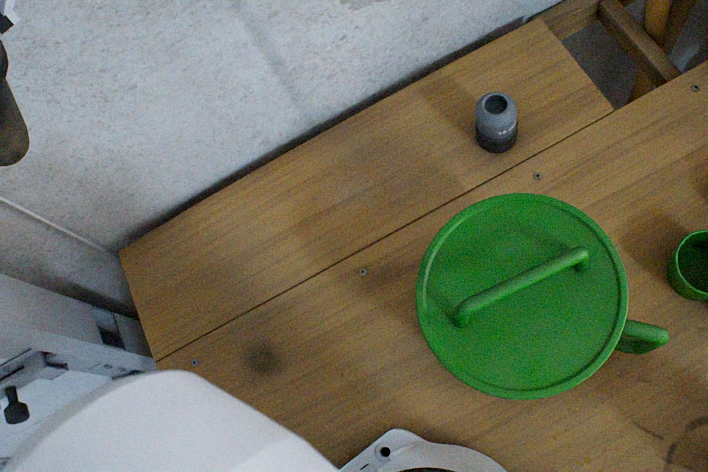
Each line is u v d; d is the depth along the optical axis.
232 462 0.152
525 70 0.570
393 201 0.558
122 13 0.391
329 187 0.577
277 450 0.164
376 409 0.504
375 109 0.592
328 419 0.510
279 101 0.558
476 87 0.576
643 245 0.495
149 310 0.580
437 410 0.493
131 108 0.474
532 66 0.570
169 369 0.556
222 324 0.559
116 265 0.674
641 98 0.535
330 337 0.532
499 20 0.598
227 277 0.572
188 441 0.154
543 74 0.564
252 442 0.162
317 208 0.573
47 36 0.376
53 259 0.603
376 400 0.506
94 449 0.148
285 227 0.574
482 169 0.549
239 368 0.541
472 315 0.393
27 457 0.148
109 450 0.148
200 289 0.574
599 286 0.380
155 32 0.419
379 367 0.514
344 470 0.484
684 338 0.465
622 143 0.527
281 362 0.534
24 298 0.527
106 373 0.793
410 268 0.535
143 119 0.492
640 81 0.672
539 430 0.469
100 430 0.152
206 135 0.551
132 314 0.802
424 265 0.408
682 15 0.630
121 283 0.715
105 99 0.452
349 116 0.633
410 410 0.497
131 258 0.602
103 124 0.474
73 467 0.144
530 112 0.555
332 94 0.586
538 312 0.384
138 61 0.435
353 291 0.540
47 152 0.469
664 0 0.523
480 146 0.554
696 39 0.855
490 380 0.377
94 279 0.677
